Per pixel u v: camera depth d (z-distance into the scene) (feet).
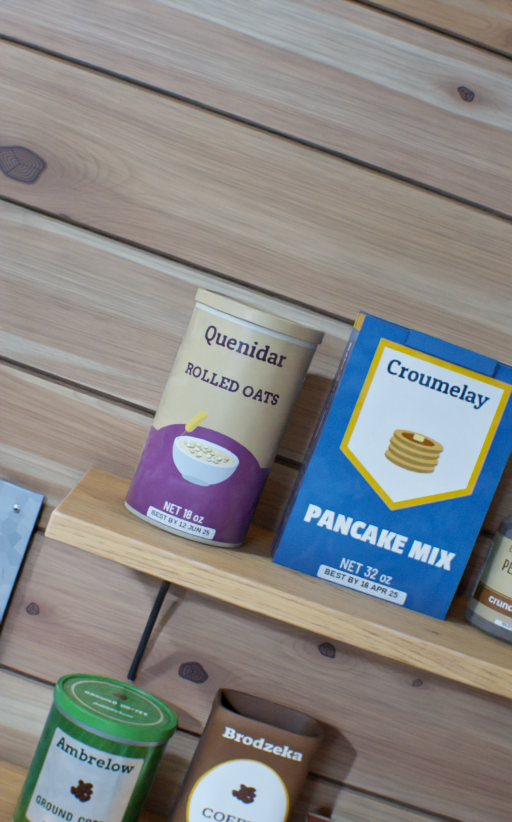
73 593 4.065
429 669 3.312
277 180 3.938
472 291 3.972
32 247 3.956
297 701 4.101
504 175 3.936
